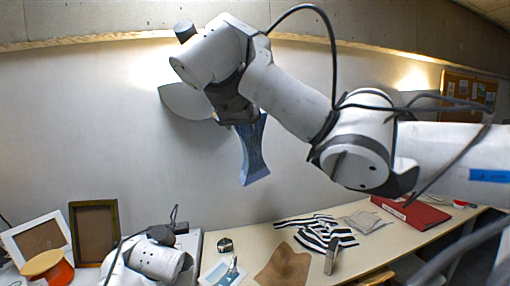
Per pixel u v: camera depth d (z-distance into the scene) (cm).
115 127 58.9
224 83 27.3
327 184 87.2
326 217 78.5
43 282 35.5
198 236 67.0
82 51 50.7
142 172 64.7
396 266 91.0
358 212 80.8
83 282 42.3
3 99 46.1
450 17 81.7
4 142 48.7
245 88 22.1
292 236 70.2
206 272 53.3
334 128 20.0
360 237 64.8
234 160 72.9
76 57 50.6
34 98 49.2
